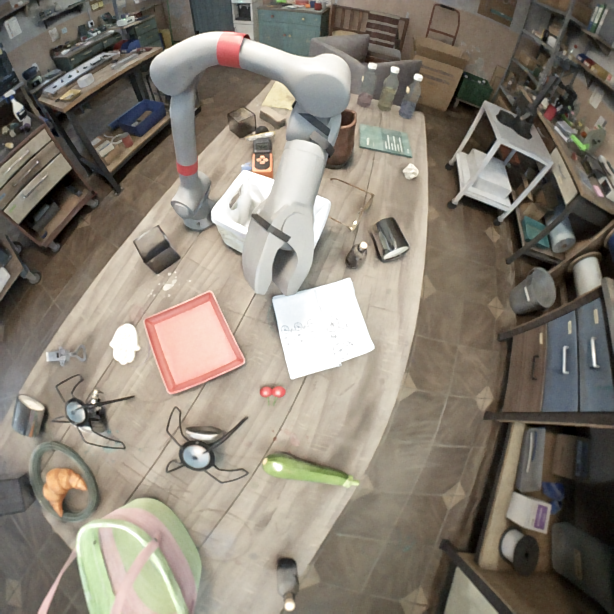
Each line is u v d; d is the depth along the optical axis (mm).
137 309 505
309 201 318
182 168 503
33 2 1754
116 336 445
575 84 951
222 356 432
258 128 879
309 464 247
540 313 838
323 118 315
